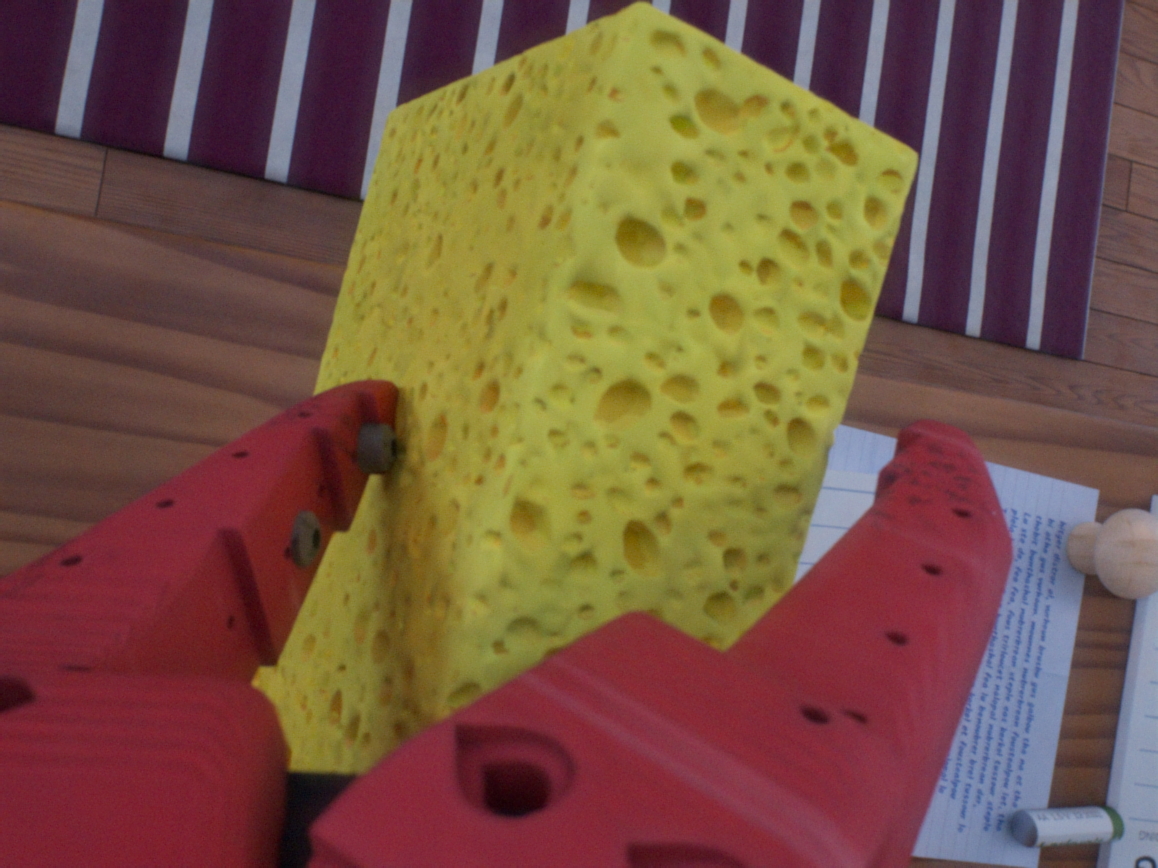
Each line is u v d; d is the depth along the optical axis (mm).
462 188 113
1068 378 1409
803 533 105
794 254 99
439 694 88
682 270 91
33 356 288
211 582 80
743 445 99
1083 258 1406
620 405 93
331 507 104
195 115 1039
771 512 102
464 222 110
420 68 1118
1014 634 397
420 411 109
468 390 98
